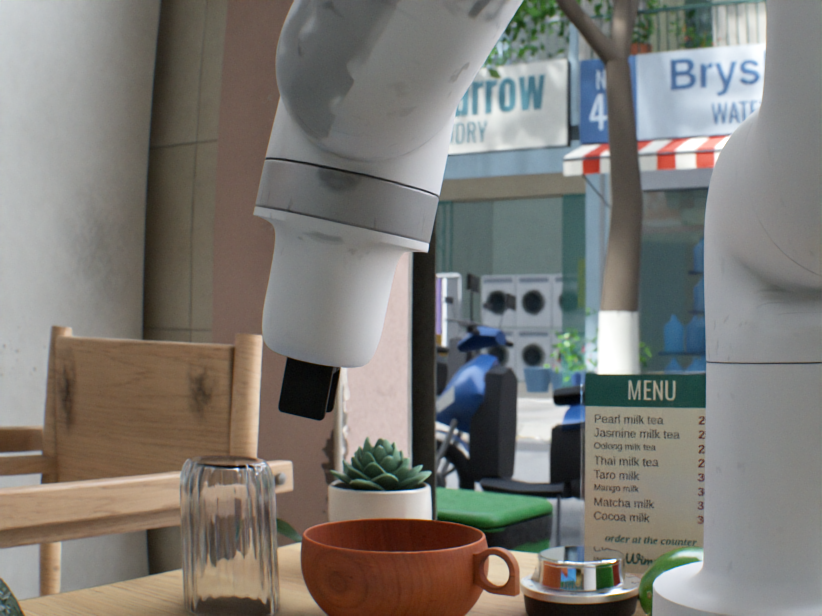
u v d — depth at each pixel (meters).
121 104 1.582
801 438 0.409
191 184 1.647
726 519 0.424
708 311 0.451
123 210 1.583
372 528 0.694
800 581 0.403
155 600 0.645
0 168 1.349
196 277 1.625
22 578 1.323
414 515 0.786
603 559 0.657
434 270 1.770
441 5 0.375
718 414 0.434
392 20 0.371
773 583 0.406
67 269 1.466
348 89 0.370
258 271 1.573
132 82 1.605
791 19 0.337
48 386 1.121
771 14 0.345
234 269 1.593
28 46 1.397
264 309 0.429
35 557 1.353
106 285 1.541
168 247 1.657
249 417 0.977
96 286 1.521
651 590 0.604
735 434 0.424
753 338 0.422
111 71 1.561
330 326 0.412
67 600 0.615
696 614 0.402
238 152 1.611
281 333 0.413
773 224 0.365
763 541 0.410
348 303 0.417
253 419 0.980
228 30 1.647
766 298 0.430
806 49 0.333
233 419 0.977
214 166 1.630
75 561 1.426
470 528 0.675
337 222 0.413
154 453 1.029
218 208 1.618
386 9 0.371
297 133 0.418
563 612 0.636
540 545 2.277
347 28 0.369
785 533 0.406
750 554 0.412
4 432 1.082
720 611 0.397
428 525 0.696
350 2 0.370
